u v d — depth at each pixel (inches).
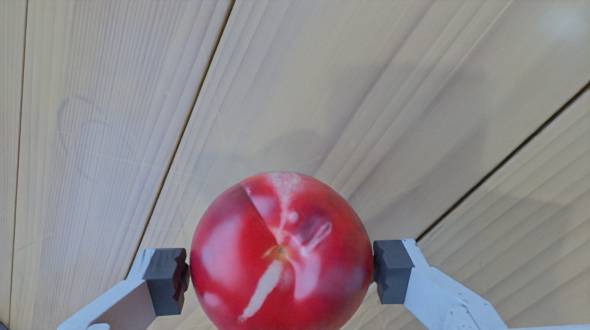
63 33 9.81
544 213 6.19
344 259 4.23
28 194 14.02
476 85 5.93
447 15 5.75
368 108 6.86
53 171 12.61
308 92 7.28
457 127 6.29
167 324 13.03
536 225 6.31
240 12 7.29
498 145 6.11
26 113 12.02
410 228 7.40
